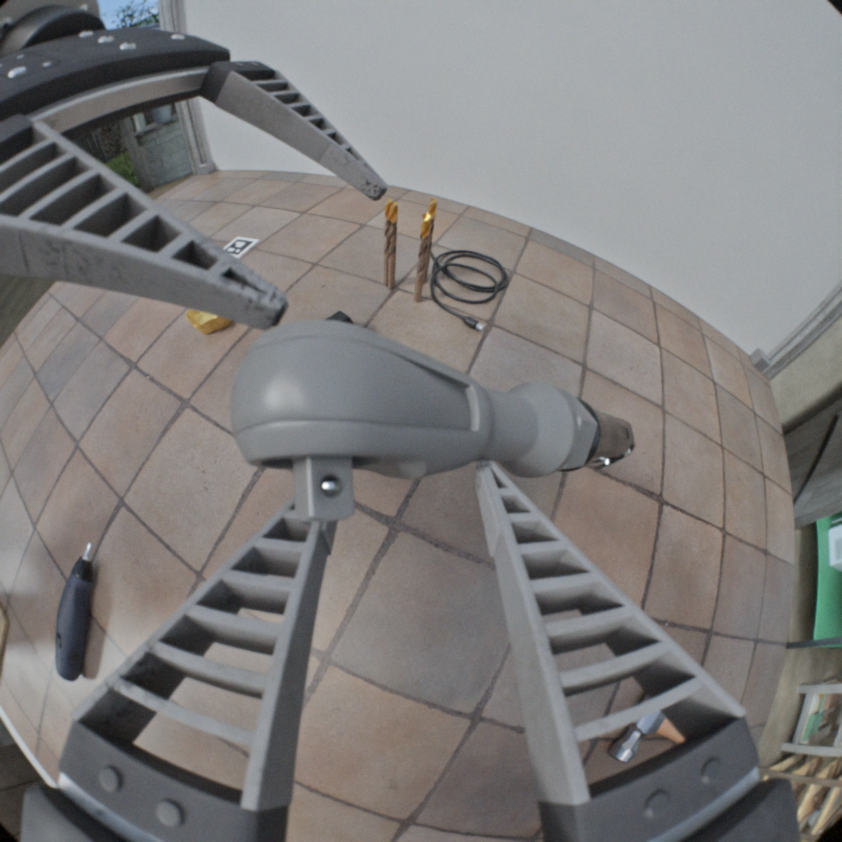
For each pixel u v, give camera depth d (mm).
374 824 128
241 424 52
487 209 579
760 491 321
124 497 254
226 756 147
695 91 192
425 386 68
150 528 245
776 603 228
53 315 377
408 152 528
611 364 400
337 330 56
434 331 393
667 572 265
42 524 210
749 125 173
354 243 479
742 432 373
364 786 153
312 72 400
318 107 477
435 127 462
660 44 159
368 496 290
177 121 1997
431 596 251
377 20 280
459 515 288
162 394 319
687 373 417
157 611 207
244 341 364
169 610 211
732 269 389
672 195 365
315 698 196
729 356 467
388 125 485
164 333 364
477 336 396
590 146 377
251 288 55
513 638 56
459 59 325
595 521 292
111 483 258
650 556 275
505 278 459
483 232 531
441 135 473
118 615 193
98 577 205
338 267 444
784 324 376
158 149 2145
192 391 324
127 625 191
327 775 156
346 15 274
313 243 474
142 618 199
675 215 390
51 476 242
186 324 374
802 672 569
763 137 170
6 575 155
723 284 424
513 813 136
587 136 364
